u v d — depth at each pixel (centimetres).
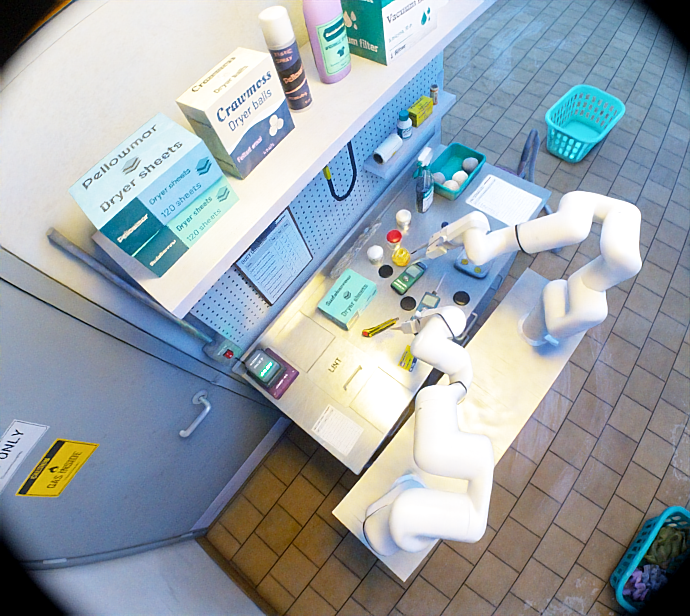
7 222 52.2
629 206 80.9
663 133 259.7
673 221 228.0
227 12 62.8
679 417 180.3
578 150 244.5
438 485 116.1
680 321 201.1
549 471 182.5
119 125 59.4
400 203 156.4
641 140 259.7
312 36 63.9
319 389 128.6
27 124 47.5
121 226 48.6
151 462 120.1
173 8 55.0
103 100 55.0
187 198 54.1
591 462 180.5
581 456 182.6
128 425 101.5
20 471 76.2
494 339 132.8
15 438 71.5
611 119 272.4
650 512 164.6
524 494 180.2
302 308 142.9
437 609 164.6
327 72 70.1
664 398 186.0
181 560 161.4
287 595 176.9
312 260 136.3
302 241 117.9
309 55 78.6
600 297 91.2
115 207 47.5
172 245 57.2
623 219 79.4
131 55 54.4
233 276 102.4
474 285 135.6
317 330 138.1
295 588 177.9
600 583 155.8
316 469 201.8
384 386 125.5
